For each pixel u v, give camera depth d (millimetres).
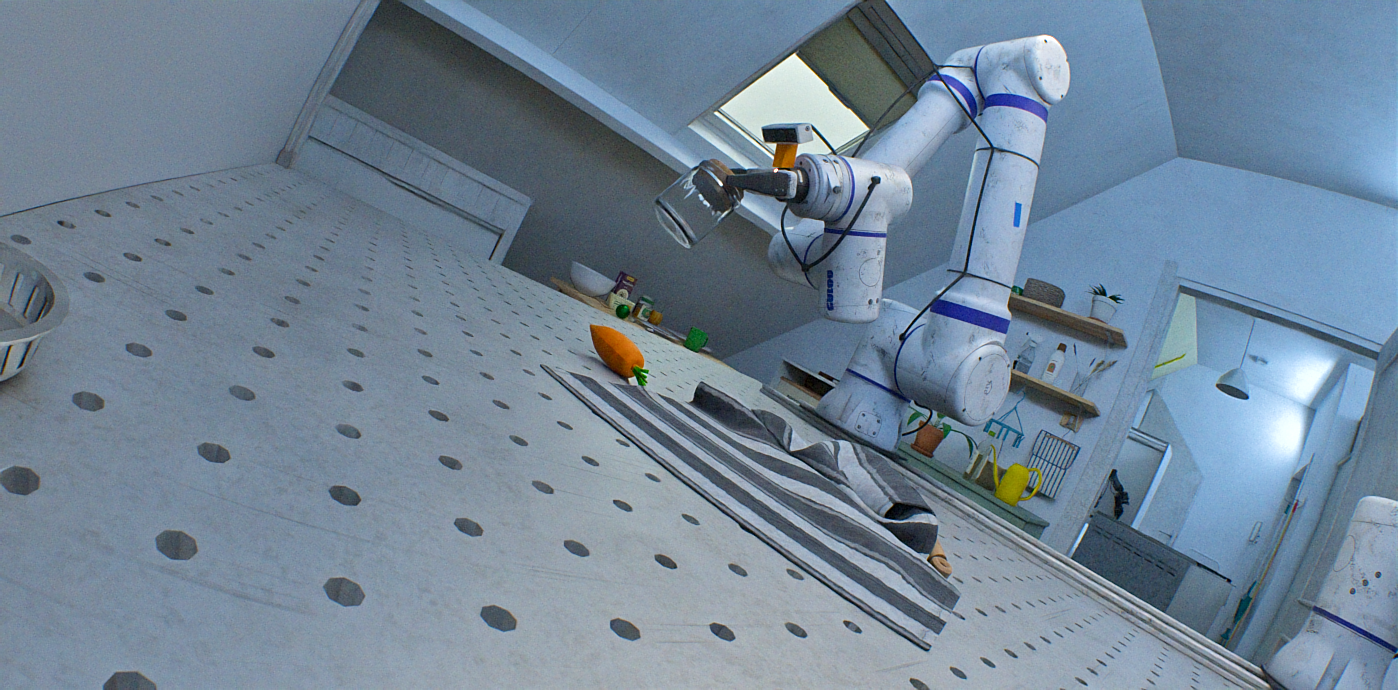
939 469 2289
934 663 265
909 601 346
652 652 180
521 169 2447
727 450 549
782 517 414
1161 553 2170
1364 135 1137
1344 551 410
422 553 166
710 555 289
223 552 109
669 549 273
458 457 249
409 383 299
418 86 1991
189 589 90
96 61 171
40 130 143
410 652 122
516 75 1988
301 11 520
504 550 197
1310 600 1027
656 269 3155
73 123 173
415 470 215
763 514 399
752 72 1998
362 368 279
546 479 281
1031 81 879
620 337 667
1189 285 1977
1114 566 2412
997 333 941
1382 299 1239
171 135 324
